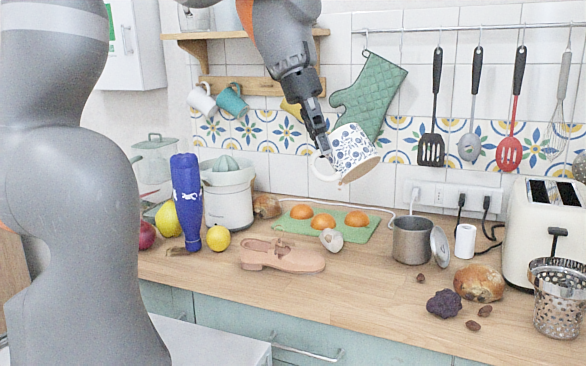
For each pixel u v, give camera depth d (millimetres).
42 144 578
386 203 1423
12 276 2046
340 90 1315
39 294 630
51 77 589
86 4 591
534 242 896
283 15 796
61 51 578
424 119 1296
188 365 788
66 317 626
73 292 616
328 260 1096
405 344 860
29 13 560
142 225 1156
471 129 1193
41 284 631
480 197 1266
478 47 1119
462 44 1199
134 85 1544
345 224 1285
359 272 1036
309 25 833
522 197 947
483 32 1170
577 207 883
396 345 869
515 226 922
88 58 605
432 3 1209
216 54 1519
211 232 1126
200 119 1624
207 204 1255
